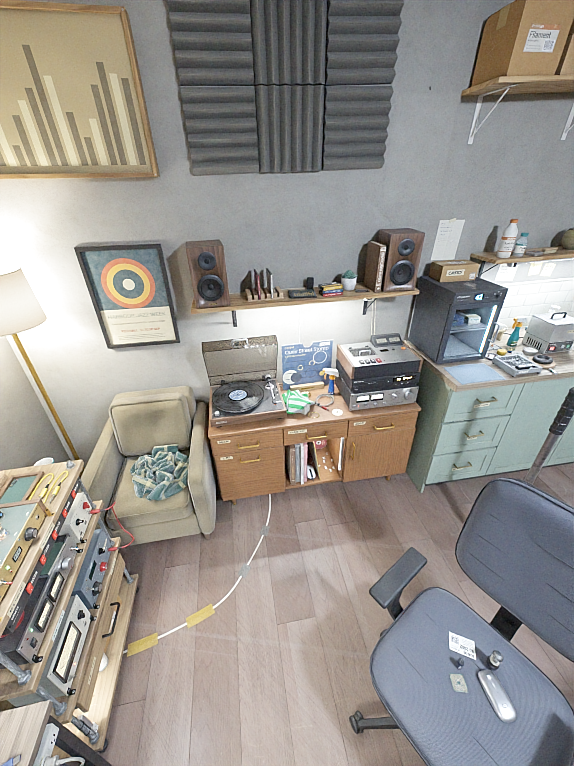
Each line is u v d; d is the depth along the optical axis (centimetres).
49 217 150.6
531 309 219.7
